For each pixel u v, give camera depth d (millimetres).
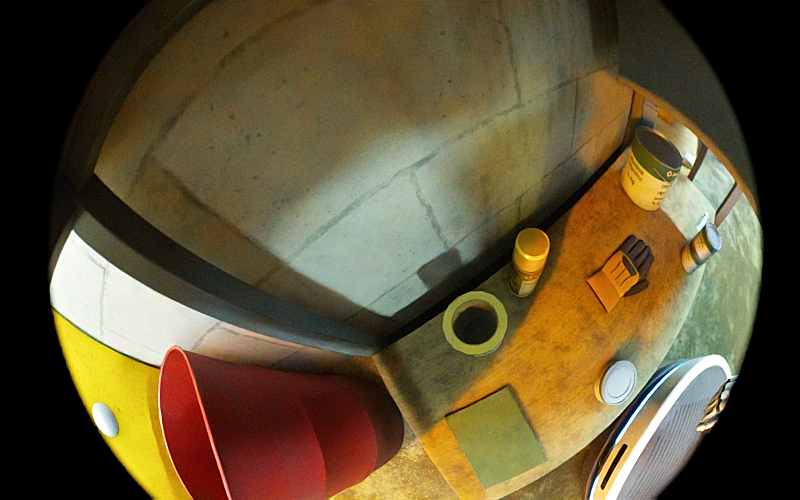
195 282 167
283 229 278
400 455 500
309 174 246
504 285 505
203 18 58
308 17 118
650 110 451
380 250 404
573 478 260
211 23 69
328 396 404
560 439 278
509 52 224
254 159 197
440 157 321
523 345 424
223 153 172
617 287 370
